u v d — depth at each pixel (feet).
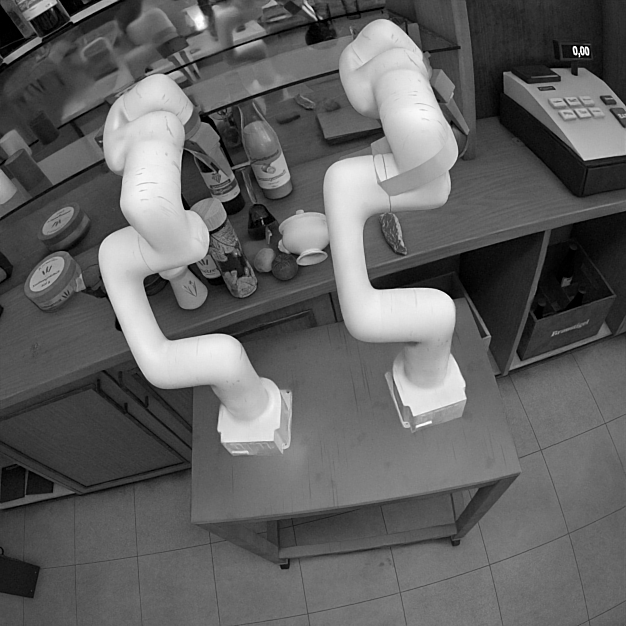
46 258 4.029
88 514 6.351
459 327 2.703
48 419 4.222
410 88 1.303
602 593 3.219
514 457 2.198
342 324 3.078
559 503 3.929
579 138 2.130
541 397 4.541
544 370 4.655
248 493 2.781
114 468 5.393
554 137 2.307
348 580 4.608
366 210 1.709
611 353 4.274
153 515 5.944
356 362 2.902
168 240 1.825
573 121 2.164
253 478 2.815
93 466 5.284
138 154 1.701
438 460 2.396
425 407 2.331
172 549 5.607
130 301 2.168
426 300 1.872
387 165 1.564
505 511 4.198
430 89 1.333
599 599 3.209
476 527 4.273
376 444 2.599
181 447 5.067
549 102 2.248
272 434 2.634
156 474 5.688
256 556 5.157
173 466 5.467
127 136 1.785
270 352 3.206
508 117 2.818
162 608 5.269
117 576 5.709
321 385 2.928
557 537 3.780
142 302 2.240
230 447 2.805
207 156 2.327
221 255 2.751
